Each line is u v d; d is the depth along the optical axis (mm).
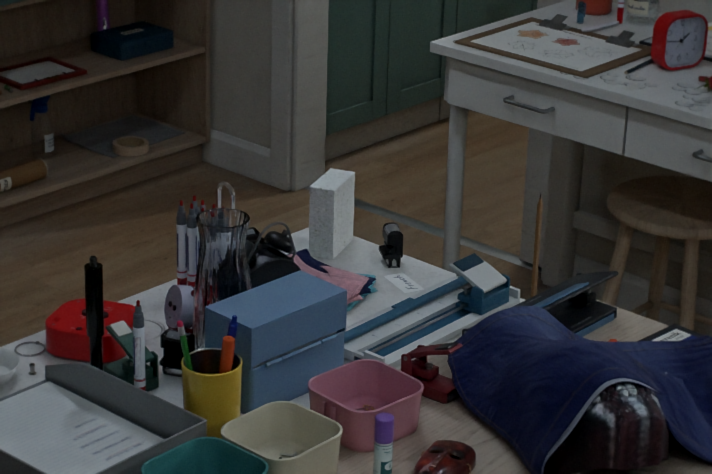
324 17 4793
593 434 1965
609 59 3576
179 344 2240
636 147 3413
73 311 2341
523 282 4383
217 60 4971
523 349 2141
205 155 5094
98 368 2206
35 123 4814
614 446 1951
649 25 3834
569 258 4224
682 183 3767
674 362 2260
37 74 4645
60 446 2077
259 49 4845
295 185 4898
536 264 2391
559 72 3503
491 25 3800
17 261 4415
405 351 2324
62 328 2290
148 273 4370
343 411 2045
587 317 2374
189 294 2312
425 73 5307
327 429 2016
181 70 5038
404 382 2122
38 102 4799
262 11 4797
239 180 4973
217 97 5013
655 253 3846
